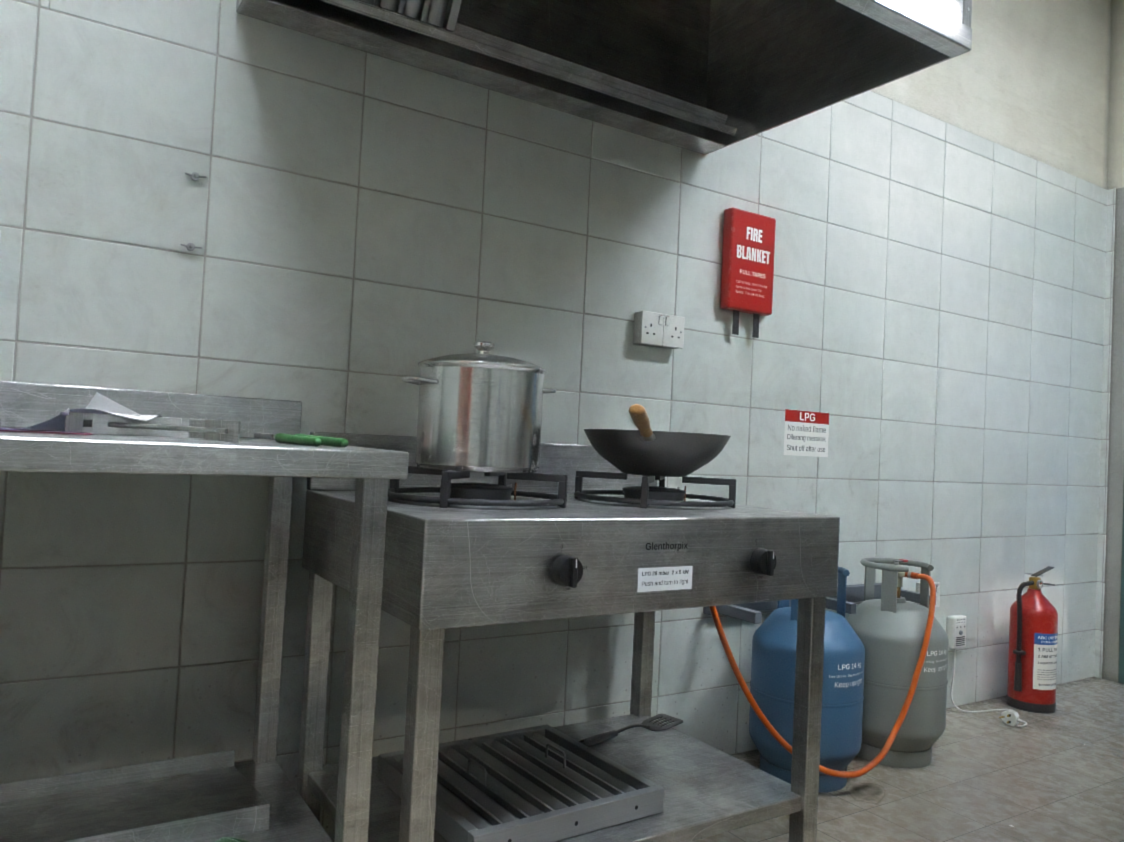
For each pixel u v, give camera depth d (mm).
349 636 1216
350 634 1213
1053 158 3421
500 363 1488
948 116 3032
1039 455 3343
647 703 2134
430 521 1211
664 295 2306
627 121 2167
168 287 1635
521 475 1571
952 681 3005
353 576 1217
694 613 2364
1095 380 3585
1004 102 3228
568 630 2138
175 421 1376
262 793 1499
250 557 1717
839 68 1987
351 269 1831
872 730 2409
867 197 2771
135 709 1603
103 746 1574
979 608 3119
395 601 1285
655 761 1823
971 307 3091
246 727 1713
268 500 1665
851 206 2728
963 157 3064
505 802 1495
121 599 1591
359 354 1841
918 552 2919
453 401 1489
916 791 2238
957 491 3044
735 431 2450
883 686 2395
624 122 2174
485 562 1259
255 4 1664
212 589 1678
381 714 1868
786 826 1988
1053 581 3401
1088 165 3574
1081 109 3542
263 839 1333
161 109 1628
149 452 1034
